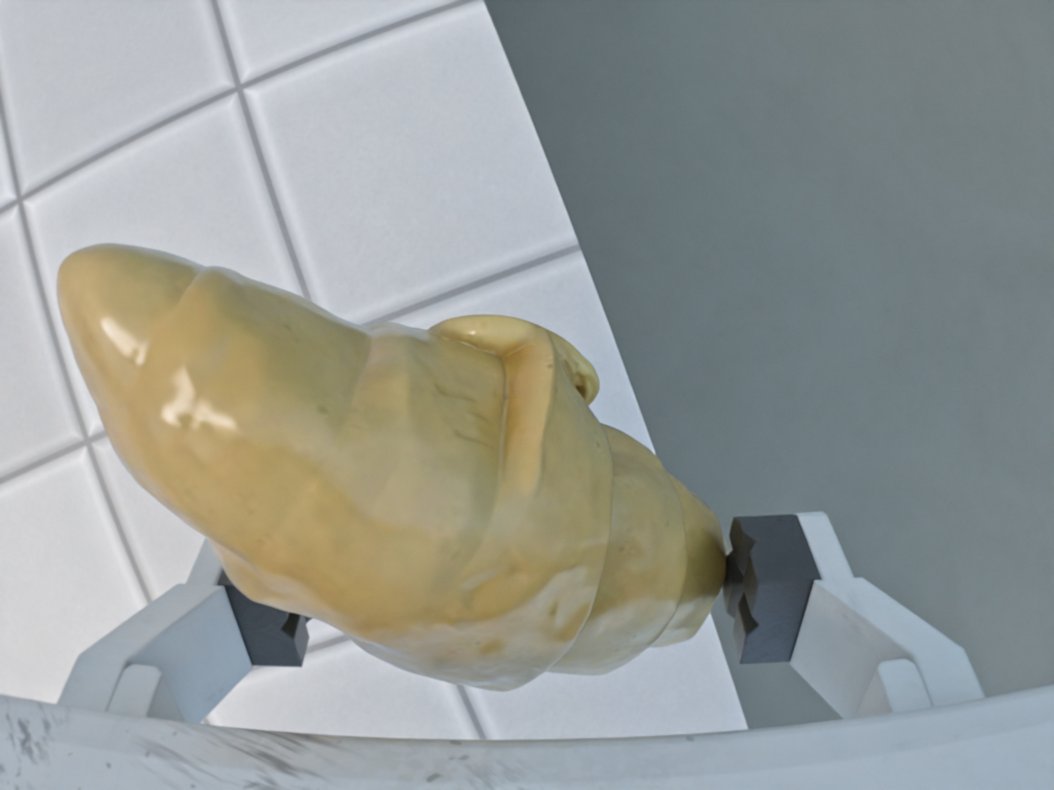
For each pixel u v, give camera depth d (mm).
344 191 238
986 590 1153
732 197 1105
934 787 70
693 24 1090
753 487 1127
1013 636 1161
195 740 78
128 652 96
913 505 1139
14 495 238
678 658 249
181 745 77
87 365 78
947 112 1111
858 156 1109
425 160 238
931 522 1142
